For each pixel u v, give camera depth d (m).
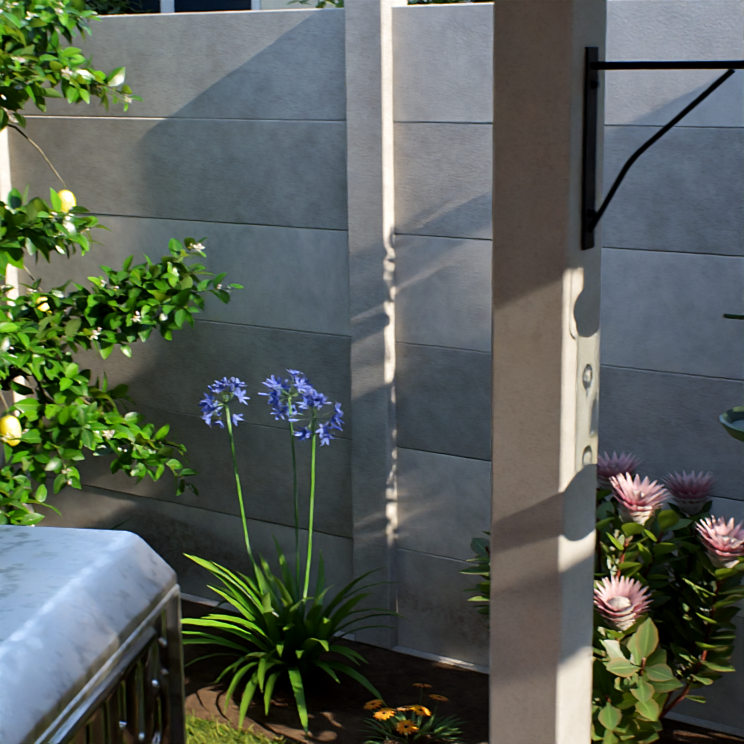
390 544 4.211
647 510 3.210
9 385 4.948
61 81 4.169
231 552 4.604
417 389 4.095
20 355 3.976
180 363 4.562
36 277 4.838
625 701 3.103
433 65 3.865
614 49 3.581
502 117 1.577
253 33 4.166
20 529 2.386
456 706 3.912
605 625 3.234
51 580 2.152
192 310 4.066
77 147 4.622
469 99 3.826
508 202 1.593
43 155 4.368
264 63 4.166
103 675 2.060
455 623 4.182
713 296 3.568
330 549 4.382
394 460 4.178
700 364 3.621
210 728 3.803
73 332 4.083
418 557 4.208
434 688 4.024
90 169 4.610
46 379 4.246
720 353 3.587
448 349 4.014
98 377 4.426
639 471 3.769
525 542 1.666
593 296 1.636
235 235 4.344
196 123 4.340
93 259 4.681
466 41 3.798
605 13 1.580
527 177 1.574
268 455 4.439
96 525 4.915
